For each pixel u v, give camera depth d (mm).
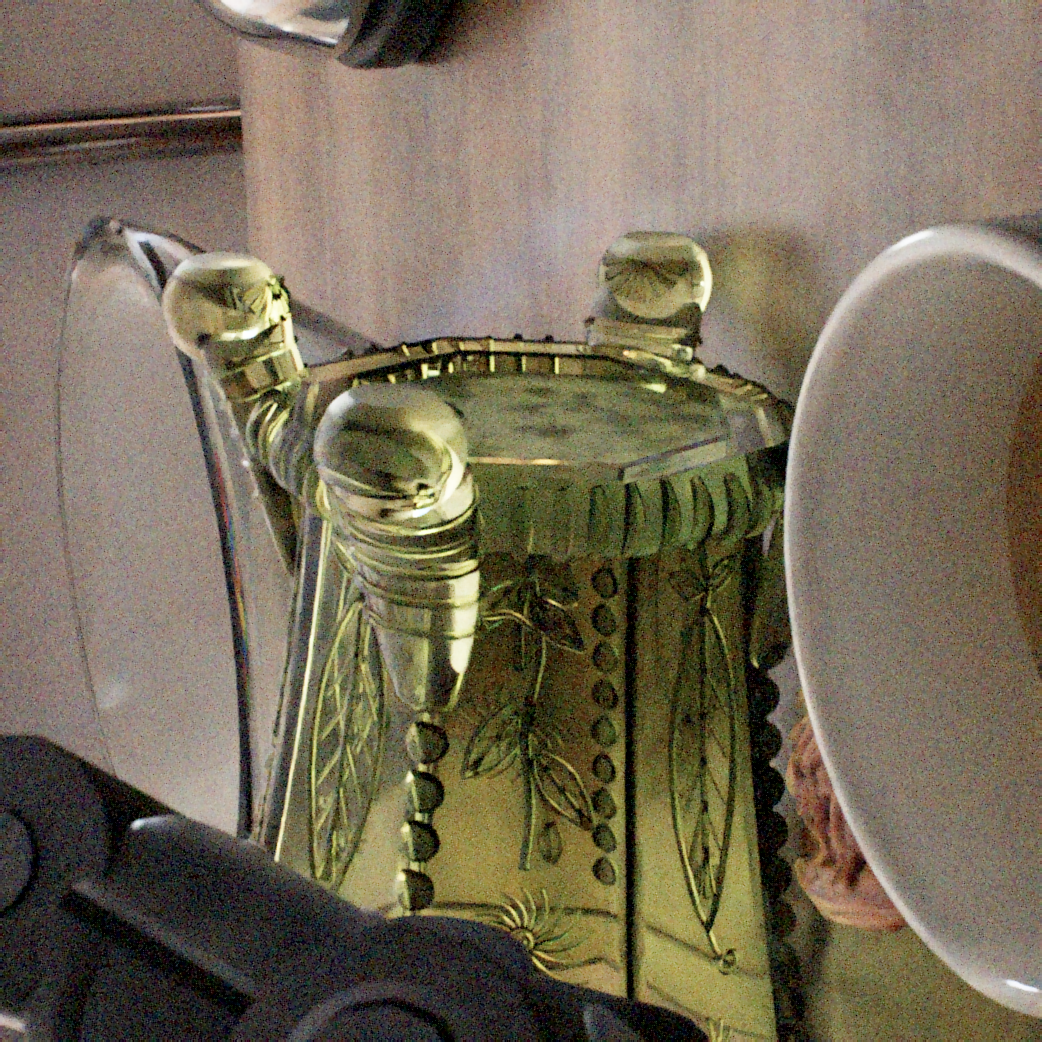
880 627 224
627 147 387
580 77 400
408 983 147
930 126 305
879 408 217
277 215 568
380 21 447
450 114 457
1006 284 203
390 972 147
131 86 1043
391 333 505
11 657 1050
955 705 224
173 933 155
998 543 227
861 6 316
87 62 1034
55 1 1026
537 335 432
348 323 530
